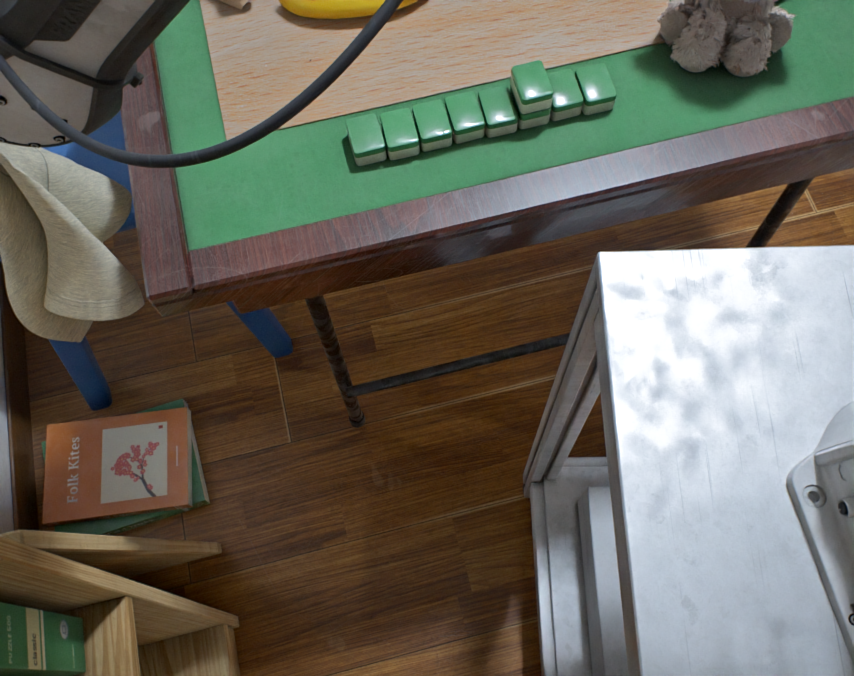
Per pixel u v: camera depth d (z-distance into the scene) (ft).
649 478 2.029
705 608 1.917
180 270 2.367
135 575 4.537
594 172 2.452
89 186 2.755
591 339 2.497
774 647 1.883
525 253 5.220
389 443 4.788
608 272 2.236
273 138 2.572
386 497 4.673
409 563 4.538
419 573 4.517
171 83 2.658
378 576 4.517
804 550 1.959
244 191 2.504
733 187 2.817
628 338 2.165
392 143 2.472
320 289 2.742
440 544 4.571
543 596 4.021
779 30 2.531
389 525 4.616
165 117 2.588
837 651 1.877
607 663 3.562
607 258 2.252
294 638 4.413
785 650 1.880
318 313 3.368
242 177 2.523
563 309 5.072
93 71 1.344
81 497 4.538
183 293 2.355
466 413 4.843
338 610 4.458
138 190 2.468
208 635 4.147
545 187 2.438
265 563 4.558
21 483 4.566
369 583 4.505
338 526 4.621
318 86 0.848
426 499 4.664
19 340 4.988
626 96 2.596
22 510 4.502
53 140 1.478
